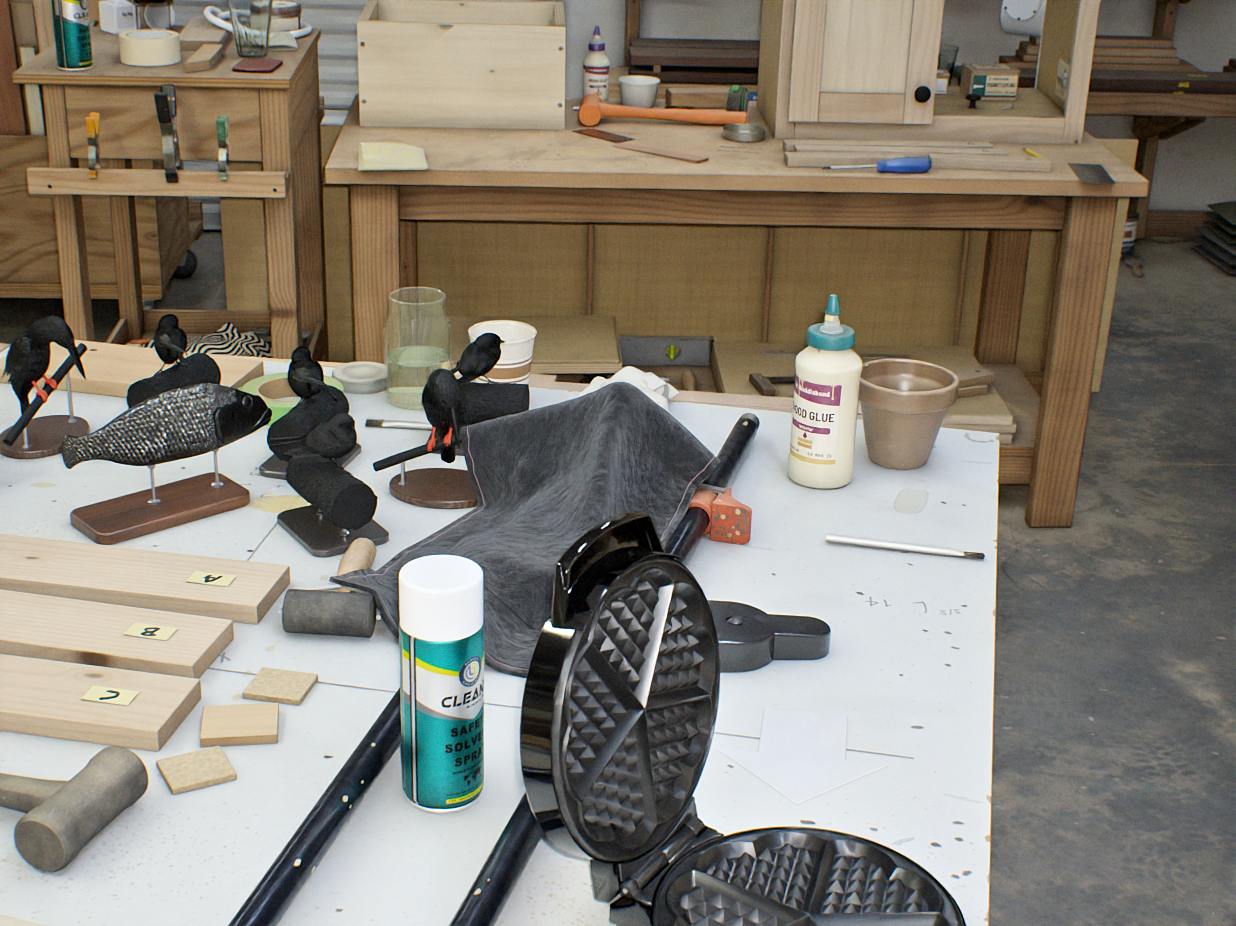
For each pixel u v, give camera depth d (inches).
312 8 205.29
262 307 159.66
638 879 47.47
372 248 131.56
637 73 196.56
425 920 48.66
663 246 158.88
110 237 171.77
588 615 44.58
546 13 147.81
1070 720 116.02
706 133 140.77
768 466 78.13
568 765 44.91
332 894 49.59
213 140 129.97
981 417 141.61
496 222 157.25
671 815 49.07
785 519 73.13
